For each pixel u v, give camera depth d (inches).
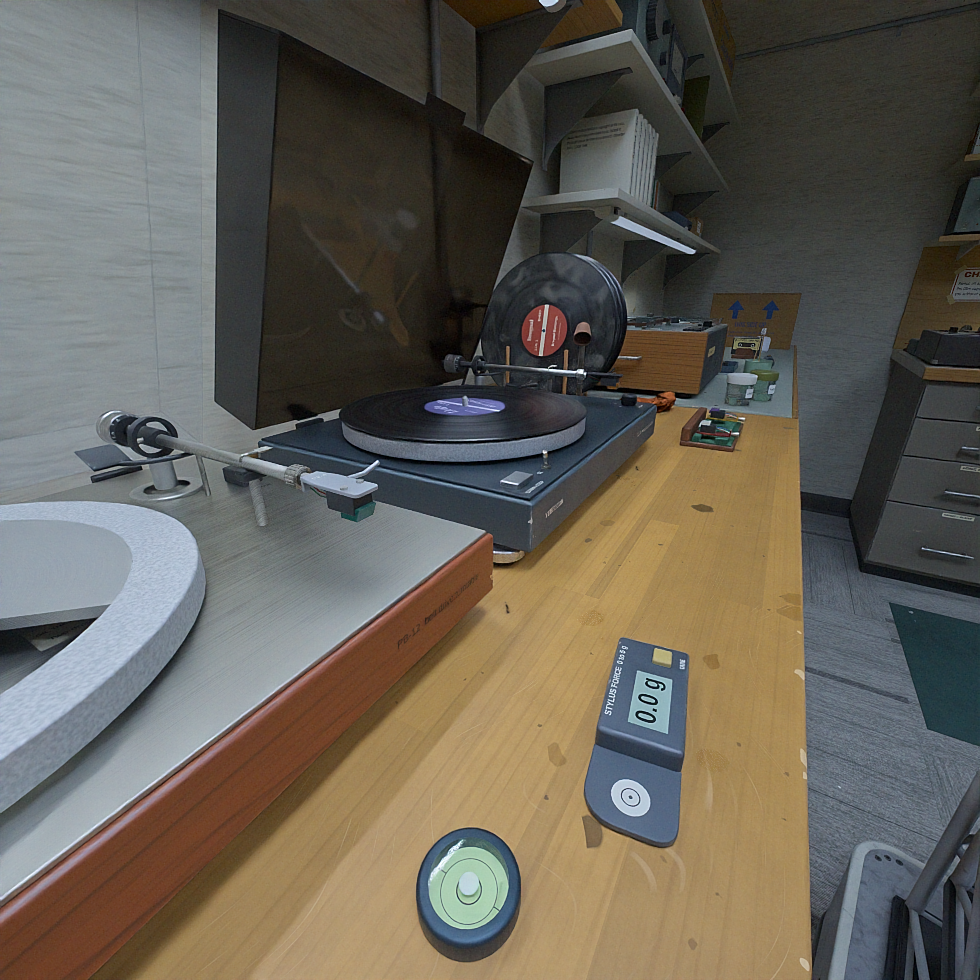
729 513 20.88
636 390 48.29
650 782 9.12
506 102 40.78
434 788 9.21
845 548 86.62
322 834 8.43
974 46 70.54
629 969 6.73
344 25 26.50
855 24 75.80
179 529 11.27
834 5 76.27
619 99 46.50
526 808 8.85
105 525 11.47
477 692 11.45
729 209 91.86
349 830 8.49
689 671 12.08
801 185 85.42
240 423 25.72
